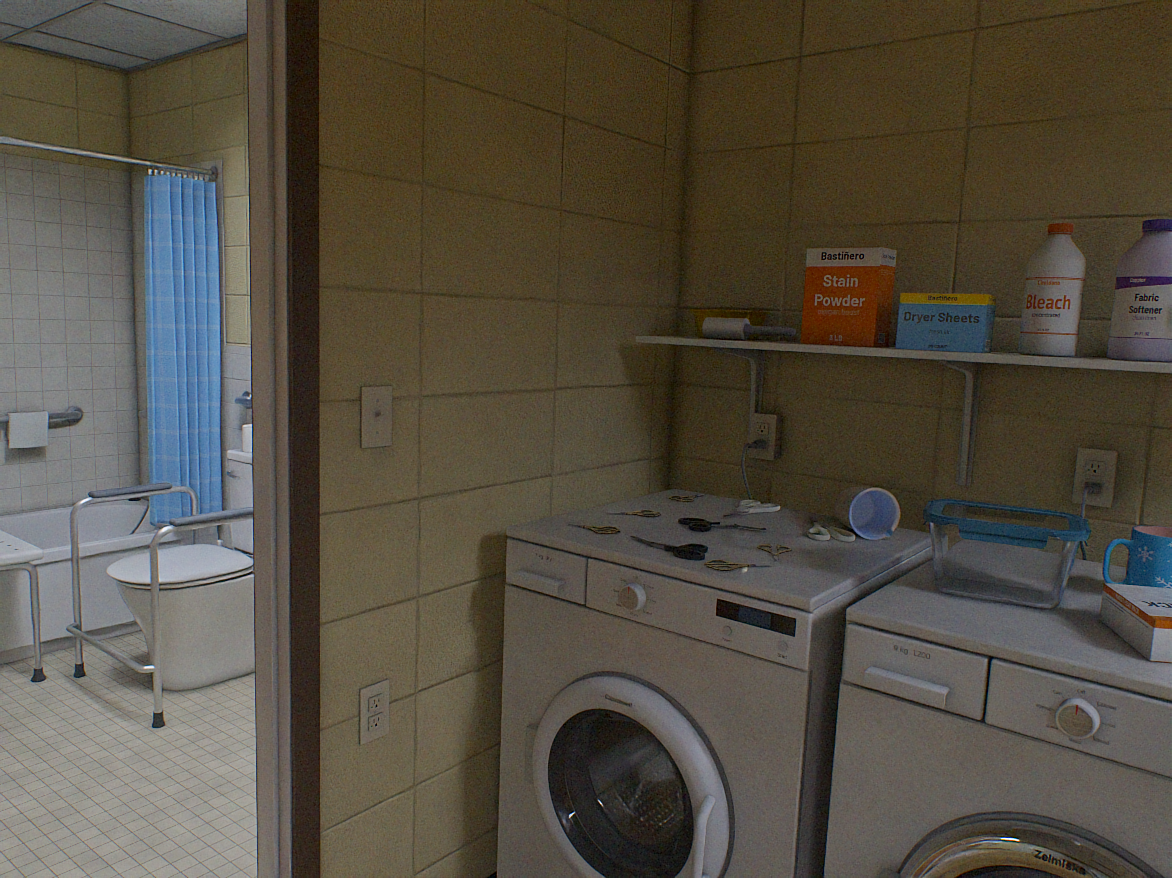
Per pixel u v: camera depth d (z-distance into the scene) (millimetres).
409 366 1713
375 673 1737
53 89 3956
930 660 1334
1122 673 1182
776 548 1770
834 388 2168
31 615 3237
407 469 1739
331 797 1688
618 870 1725
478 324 1844
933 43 1960
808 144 2157
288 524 1544
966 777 1320
